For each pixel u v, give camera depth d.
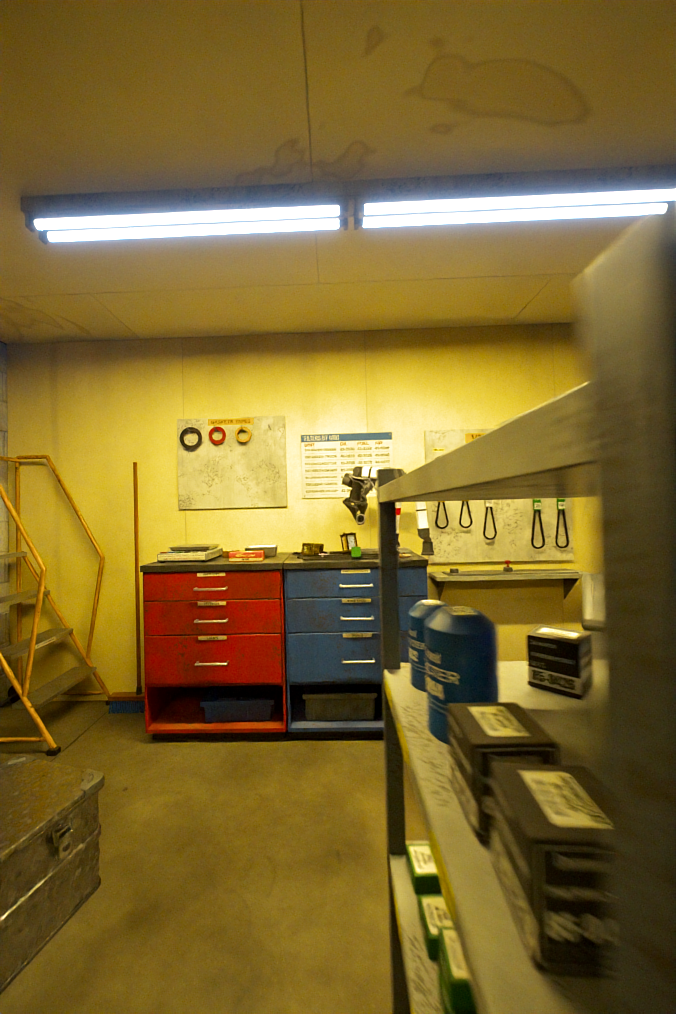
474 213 1.475
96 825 1.289
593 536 0.144
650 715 0.120
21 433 2.646
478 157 1.334
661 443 0.113
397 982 0.807
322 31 0.972
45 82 1.069
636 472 0.123
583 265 1.954
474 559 2.525
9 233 1.630
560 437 0.165
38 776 1.317
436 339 2.580
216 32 0.968
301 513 2.584
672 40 1.011
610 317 0.133
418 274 1.992
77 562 2.619
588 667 0.707
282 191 1.419
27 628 2.620
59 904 1.162
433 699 0.571
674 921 0.113
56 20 0.936
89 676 2.603
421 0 0.918
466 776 0.416
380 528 0.824
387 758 0.815
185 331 2.544
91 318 2.346
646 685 0.121
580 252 1.852
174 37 0.976
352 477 2.090
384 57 1.032
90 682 2.602
